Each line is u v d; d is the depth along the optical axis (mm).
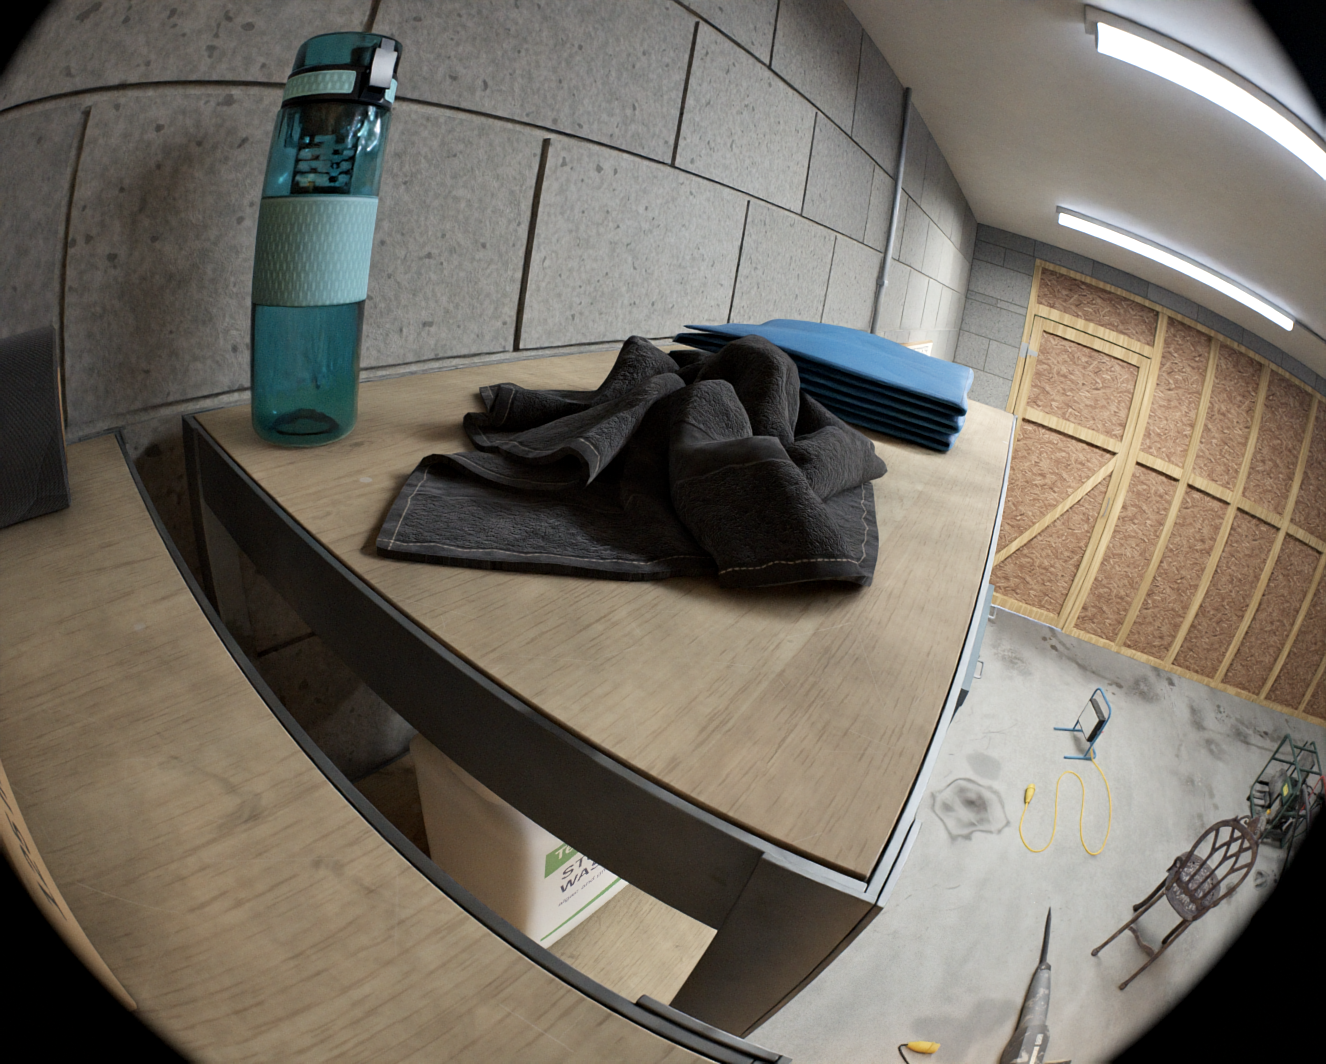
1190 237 1554
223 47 257
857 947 1524
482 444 350
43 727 88
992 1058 872
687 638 219
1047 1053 774
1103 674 3204
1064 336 3427
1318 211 544
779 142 938
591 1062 69
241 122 302
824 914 122
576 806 168
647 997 88
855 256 1431
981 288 3681
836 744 173
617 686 189
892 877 122
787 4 815
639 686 190
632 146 655
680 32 642
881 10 983
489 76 463
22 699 90
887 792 153
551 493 295
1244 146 635
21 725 82
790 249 1096
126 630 145
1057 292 3426
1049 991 1047
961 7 827
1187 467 2999
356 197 282
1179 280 2398
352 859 106
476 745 190
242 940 71
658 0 587
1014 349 3637
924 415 527
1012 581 3971
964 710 2884
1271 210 799
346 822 116
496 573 239
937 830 2071
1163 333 2964
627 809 155
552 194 585
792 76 904
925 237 2117
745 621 235
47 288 216
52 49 126
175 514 356
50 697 100
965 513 387
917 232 1974
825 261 1265
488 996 81
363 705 572
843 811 146
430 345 529
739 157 851
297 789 120
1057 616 3778
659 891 157
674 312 841
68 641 125
